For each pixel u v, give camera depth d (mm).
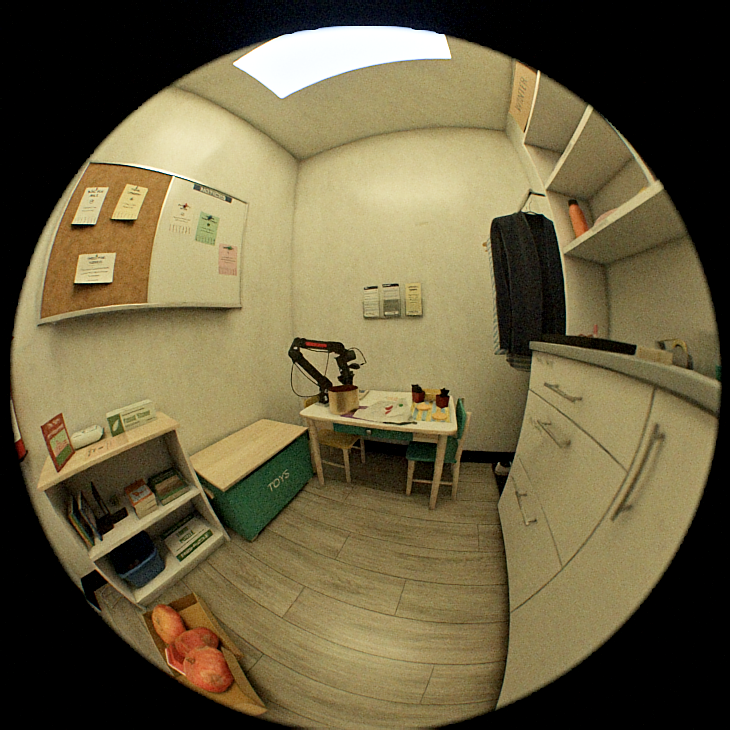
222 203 761
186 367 808
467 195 940
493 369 1174
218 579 464
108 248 273
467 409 1287
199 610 275
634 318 287
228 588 439
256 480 800
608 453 203
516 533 502
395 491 1138
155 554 336
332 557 698
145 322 567
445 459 968
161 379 677
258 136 719
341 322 1463
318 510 992
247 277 1115
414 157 955
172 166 351
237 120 471
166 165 315
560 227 437
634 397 149
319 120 732
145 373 594
